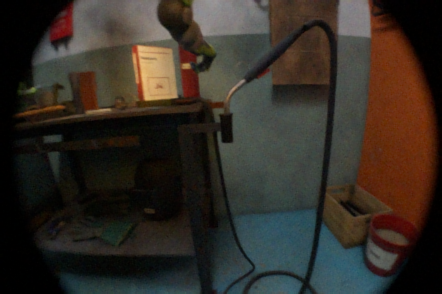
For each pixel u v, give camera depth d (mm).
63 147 543
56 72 1053
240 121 1185
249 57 1078
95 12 965
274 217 1334
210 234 1208
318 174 1310
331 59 517
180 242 740
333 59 512
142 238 766
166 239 759
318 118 1193
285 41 489
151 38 1029
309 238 1107
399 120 926
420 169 799
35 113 481
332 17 938
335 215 1084
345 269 862
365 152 1230
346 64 1097
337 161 1285
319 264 918
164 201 839
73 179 1270
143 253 686
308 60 1003
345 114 1189
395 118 953
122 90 1108
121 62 1061
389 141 1012
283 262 958
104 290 813
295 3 915
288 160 1272
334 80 526
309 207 1388
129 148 1216
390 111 985
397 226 854
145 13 987
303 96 1150
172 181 857
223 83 1116
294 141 1234
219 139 1216
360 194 1200
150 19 998
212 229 1253
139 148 1218
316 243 649
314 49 982
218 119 1178
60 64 1041
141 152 1226
